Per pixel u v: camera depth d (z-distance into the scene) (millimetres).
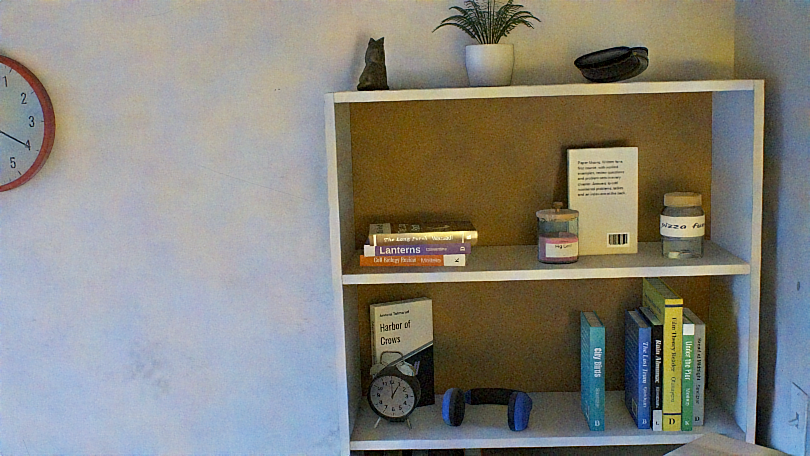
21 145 2012
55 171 2030
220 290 2056
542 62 1954
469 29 1769
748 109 1688
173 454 2119
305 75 1977
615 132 1935
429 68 1965
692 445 1257
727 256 1784
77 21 1978
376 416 1915
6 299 2079
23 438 2128
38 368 2101
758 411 1838
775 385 1736
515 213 1969
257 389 2087
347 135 1896
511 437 1777
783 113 1658
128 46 1982
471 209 1972
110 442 2121
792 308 1640
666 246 1908
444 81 1968
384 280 1735
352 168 1968
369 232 1792
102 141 2016
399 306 1912
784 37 1640
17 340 2093
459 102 1939
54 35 1985
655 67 1946
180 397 2098
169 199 2029
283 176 2012
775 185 1711
